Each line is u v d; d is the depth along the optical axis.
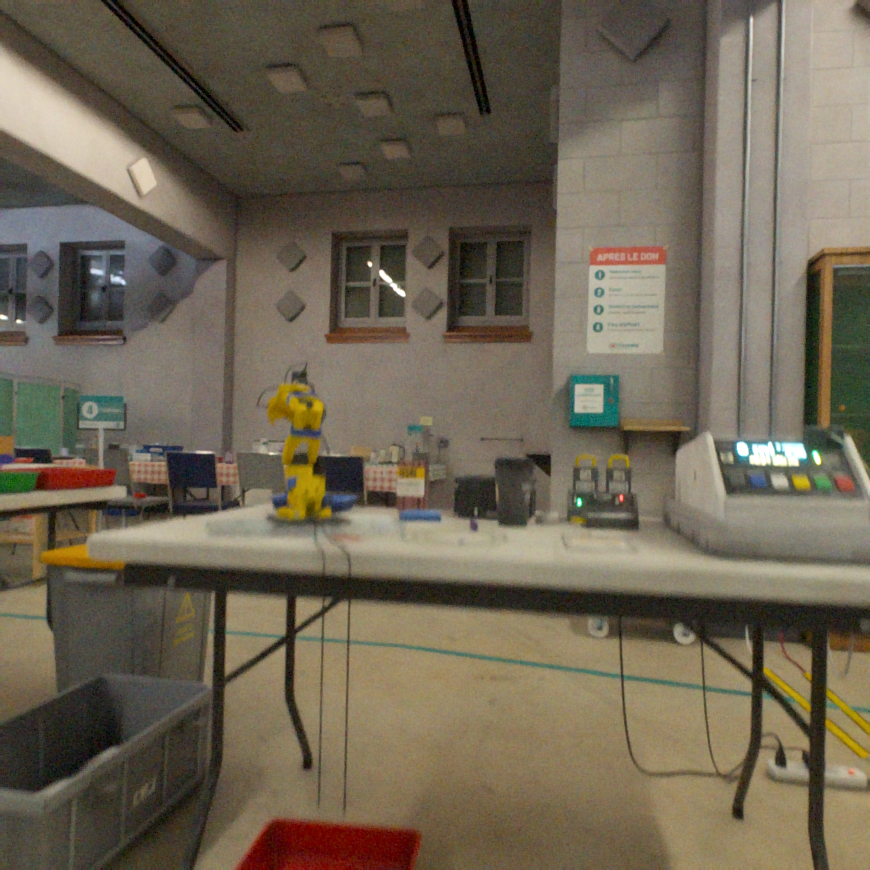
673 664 2.742
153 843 1.430
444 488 7.745
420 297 7.739
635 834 1.507
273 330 8.140
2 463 2.440
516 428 7.598
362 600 1.086
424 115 6.140
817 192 3.384
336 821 1.531
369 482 5.037
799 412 3.116
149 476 5.375
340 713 2.156
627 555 1.055
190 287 8.344
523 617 3.465
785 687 2.483
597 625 3.112
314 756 1.851
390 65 5.353
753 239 3.156
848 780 1.738
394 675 2.530
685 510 1.322
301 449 8.067
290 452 1.313
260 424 8.165
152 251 8.442
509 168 7.243
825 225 3.376
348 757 1.850
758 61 3.156
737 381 3.166
